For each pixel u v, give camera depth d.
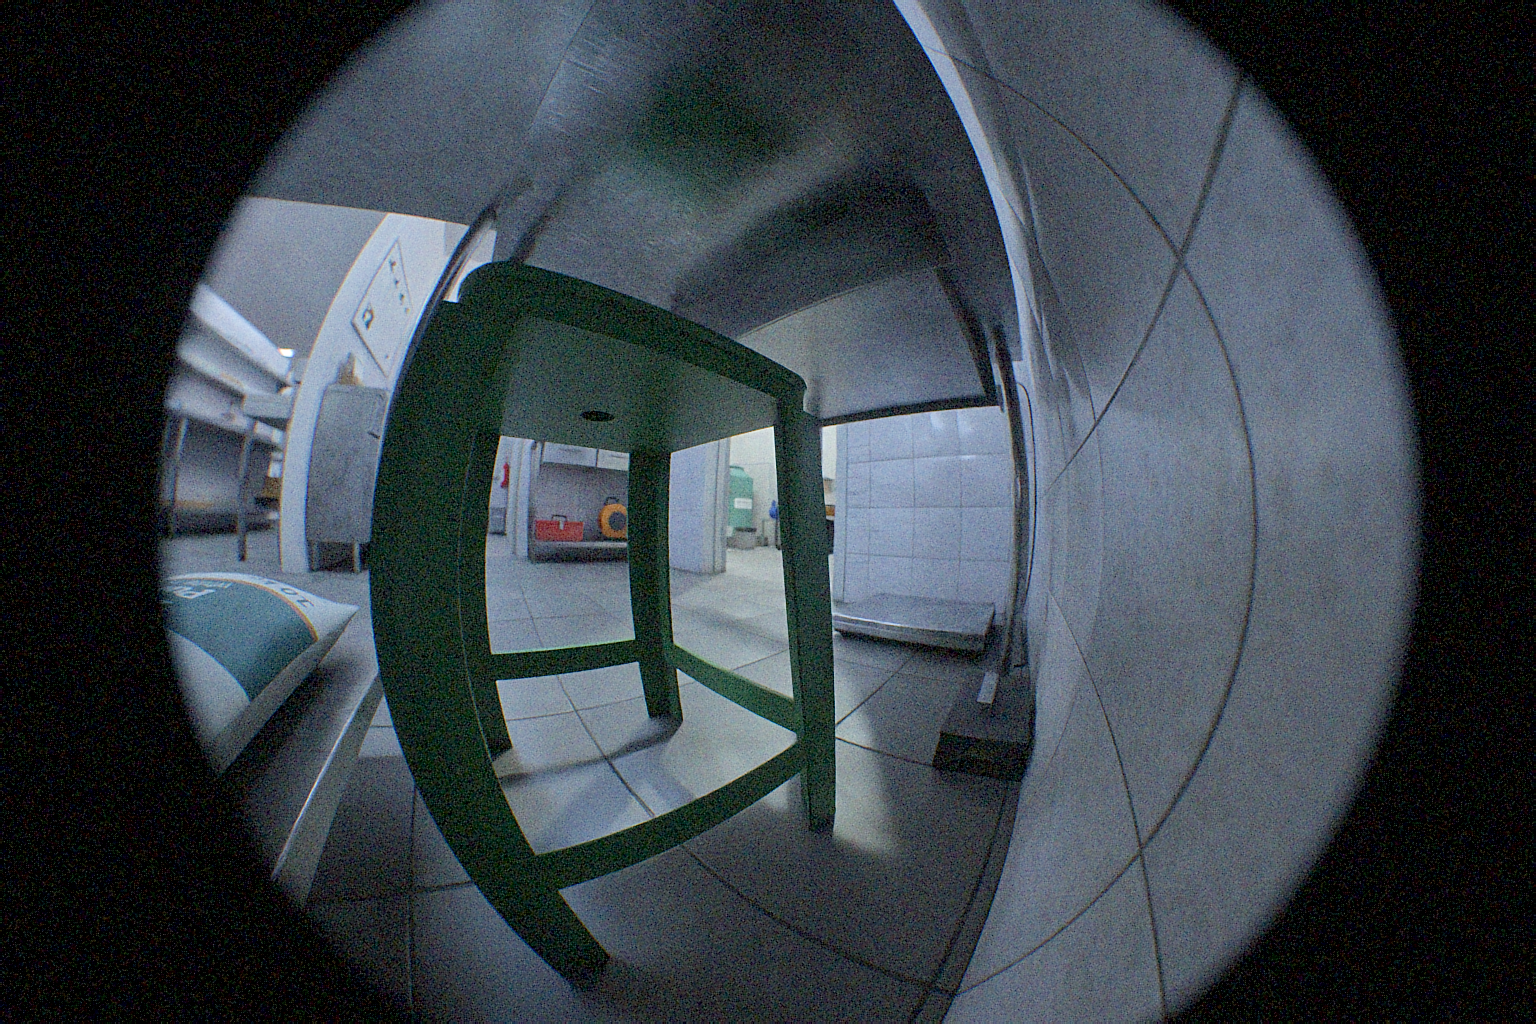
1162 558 0.072
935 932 0.069
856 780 0.316
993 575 1.039
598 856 0.079
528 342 0.115
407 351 0.149
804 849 0.198
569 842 0.139
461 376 0.073
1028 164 0.080
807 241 0.314
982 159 0.166
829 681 0.259
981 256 0.293
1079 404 0.215
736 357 0.200
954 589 1.134
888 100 0.096
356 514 0.445
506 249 0.213
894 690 0.579
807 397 0.629
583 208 0.207
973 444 1.108
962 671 0.626
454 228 0.678
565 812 0.178
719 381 0.200
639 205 0.232
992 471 1.059
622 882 0.116
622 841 0.094
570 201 0.187
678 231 0.295
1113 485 0.145
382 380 0.715
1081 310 0.135
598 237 0.268
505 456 3.997
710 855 0.180
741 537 4.343
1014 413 0.519
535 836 0.124
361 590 0.363
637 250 0.316
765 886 0.146
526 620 0.744
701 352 0.178
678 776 0.305
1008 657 0.500
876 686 0.604
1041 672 0.379
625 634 0.824
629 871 0.132
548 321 0.104
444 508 0.071
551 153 0.105
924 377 0.490
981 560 1.075
